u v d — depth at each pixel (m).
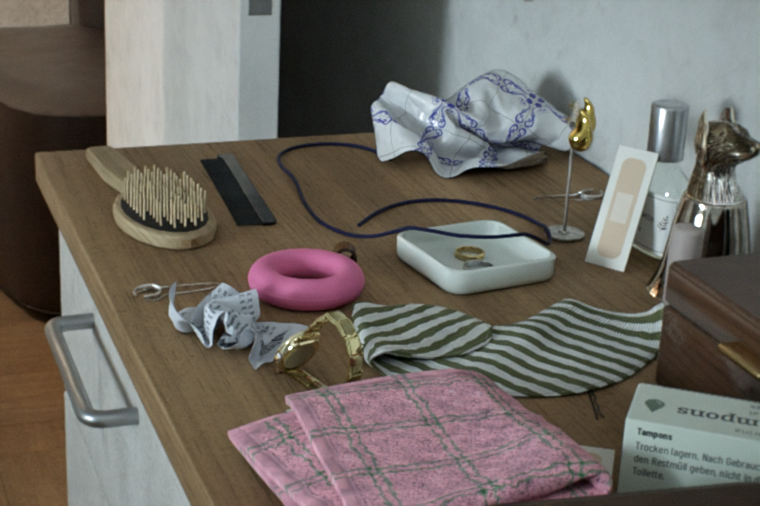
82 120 2.726
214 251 1.048
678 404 0.725
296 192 1.176
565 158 1.293
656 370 0.875
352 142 1.309
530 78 1.388
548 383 0.866
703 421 0.709
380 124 1.249
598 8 1.256
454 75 1.554
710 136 0.972
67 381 1.018
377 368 0.867
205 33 1.543
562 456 0.689
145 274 1.002
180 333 0.915
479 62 1.492
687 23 1.128
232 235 1.079
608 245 1.053
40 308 2.867
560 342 0.922
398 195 1.180
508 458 0.705
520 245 1.054
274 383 0.856
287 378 0.863
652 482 0.715
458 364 0.885
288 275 0.994
